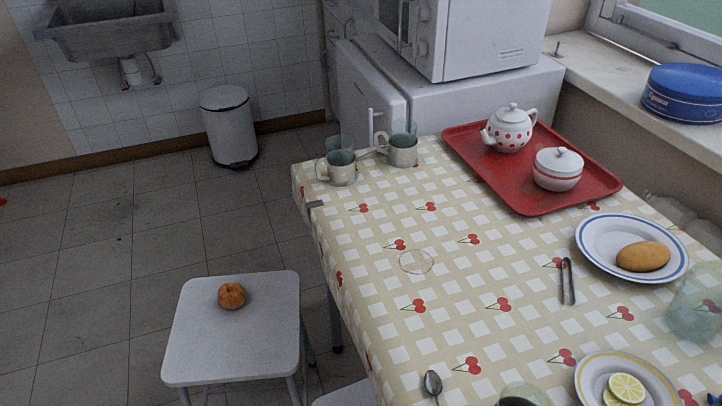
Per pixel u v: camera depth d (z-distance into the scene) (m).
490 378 0.766
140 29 1.943
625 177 1.419
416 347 0.815
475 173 1.195
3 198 2.422
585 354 0.793
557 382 0.757
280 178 2.479
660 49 1.401
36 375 1.643
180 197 2.385
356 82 1.516
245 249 2.081
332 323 1.561
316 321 1.772
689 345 0.800
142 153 2.655
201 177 2.511
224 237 2.146
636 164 1.370
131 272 2.000
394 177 1.194
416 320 0.858
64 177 2.557
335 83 2.612
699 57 1.302
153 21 1.910
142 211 2.310
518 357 0.793
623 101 1.257
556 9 1.582
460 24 1.235
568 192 1.120
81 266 2.038
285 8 2.451
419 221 1.063
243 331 1.194
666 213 1.156
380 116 1.371
